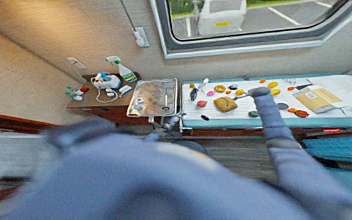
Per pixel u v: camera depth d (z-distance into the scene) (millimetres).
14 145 1677
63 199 91
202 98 830
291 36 614
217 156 1265
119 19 550
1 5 502
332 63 808
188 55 720
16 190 1068
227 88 860
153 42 667
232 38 633
